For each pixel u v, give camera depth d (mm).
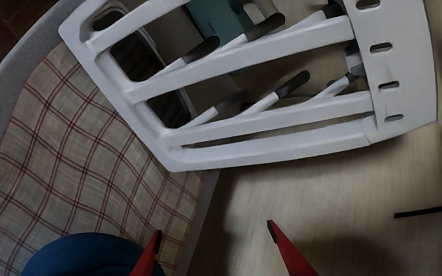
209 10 471
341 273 338
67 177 262
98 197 290
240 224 493
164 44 409
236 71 553
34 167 230
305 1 880
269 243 438
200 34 507
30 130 230
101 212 290
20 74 224
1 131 202
